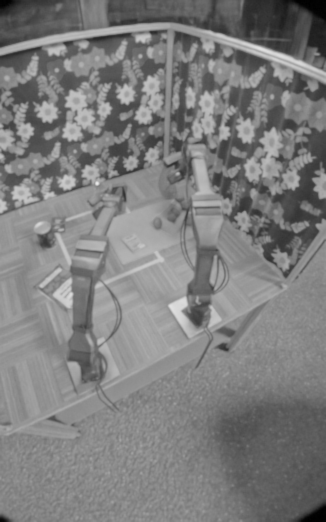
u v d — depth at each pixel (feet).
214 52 3.018
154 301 3.353
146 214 4.356
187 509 3.962
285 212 3.100
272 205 3.246
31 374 2.787
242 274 3.610
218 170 3.974
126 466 4.403
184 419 4.904
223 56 2.920
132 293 3.426
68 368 2.838
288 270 3.446
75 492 4.110
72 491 4.117
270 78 2.529
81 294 2.236
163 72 3.949
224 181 3.949
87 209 4.438
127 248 3.900
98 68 3.493
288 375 5.374
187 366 5.537
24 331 3.097
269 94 2.629
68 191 4.945
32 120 3.554
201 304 2.839
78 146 4.234
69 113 3.771
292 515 3.735
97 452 4.538
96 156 4.482
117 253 3.841
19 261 3.754
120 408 5.029
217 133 3.689
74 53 3.170
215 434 4.727
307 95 2.273
